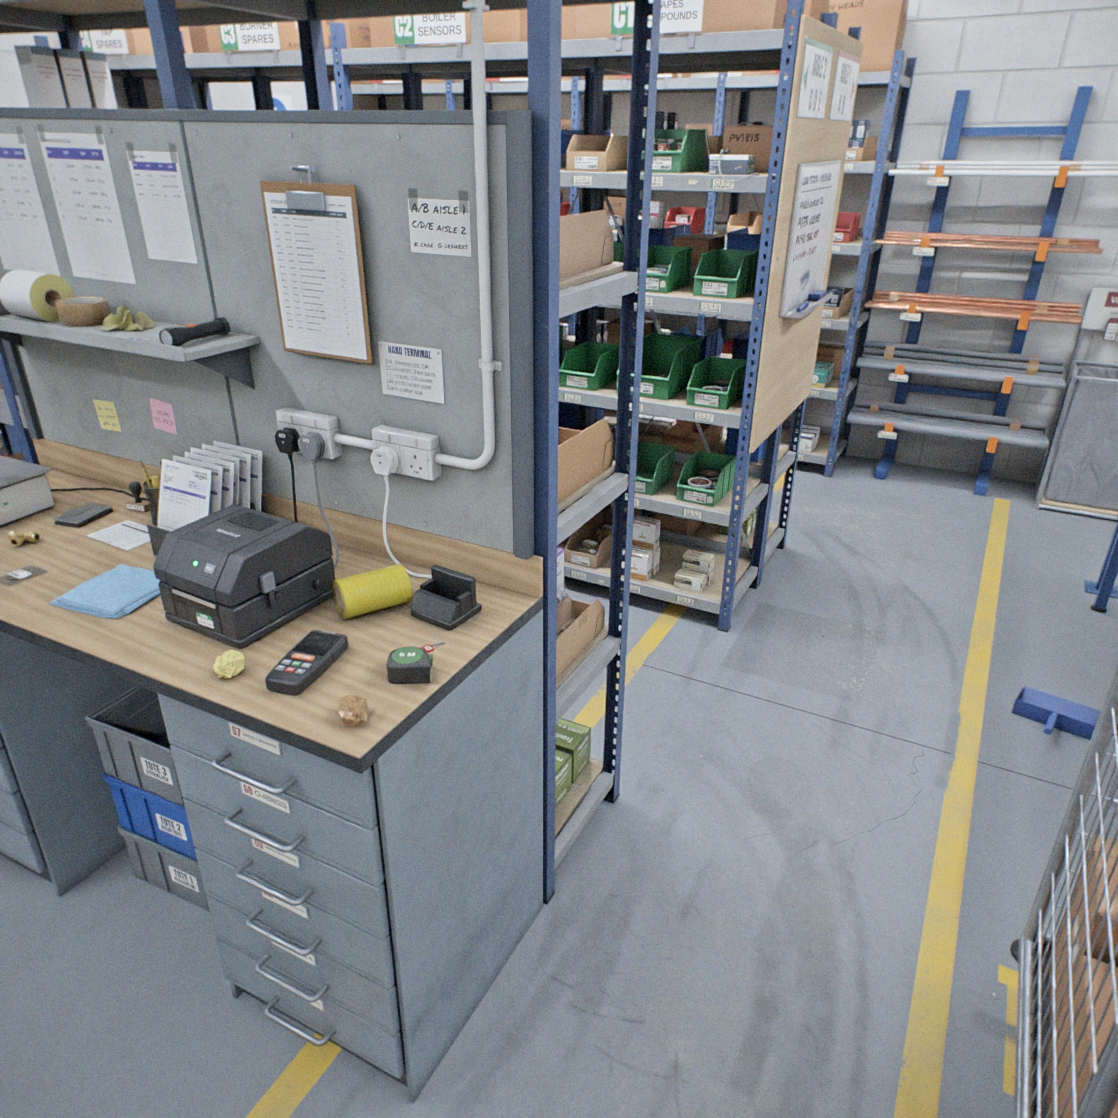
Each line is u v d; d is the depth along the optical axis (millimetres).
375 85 5266
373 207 1545
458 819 1616
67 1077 1762
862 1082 1759
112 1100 1720
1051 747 2728
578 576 3573
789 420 5331
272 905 1631
